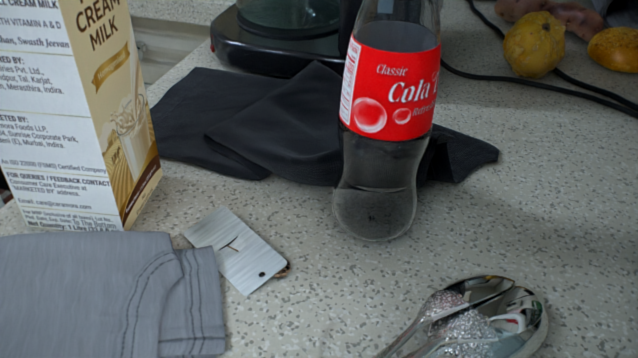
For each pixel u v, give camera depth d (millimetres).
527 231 367
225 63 563
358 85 290
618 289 326
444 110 504
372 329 298
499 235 363
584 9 636
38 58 277
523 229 369
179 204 383
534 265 341
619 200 397
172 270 316
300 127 444
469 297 278
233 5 625
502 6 674
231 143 402
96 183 328
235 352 284
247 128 422
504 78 552
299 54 521
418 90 285
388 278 329
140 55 870
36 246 300
